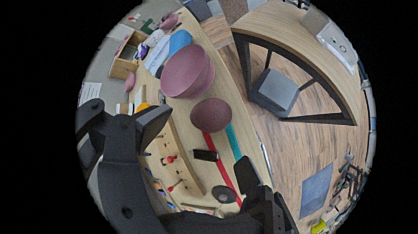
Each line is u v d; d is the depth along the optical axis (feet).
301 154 2.529
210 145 0.620
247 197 0.199
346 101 0.210
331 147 2.026
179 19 0.665
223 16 2.749
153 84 0.788
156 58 0.756
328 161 2.070
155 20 1.377
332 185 1.810
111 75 0.543
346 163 1.414
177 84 0.613
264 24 0.324
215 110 0.399
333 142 1.982
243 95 2.989
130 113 0.928
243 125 0.550
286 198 2.711
